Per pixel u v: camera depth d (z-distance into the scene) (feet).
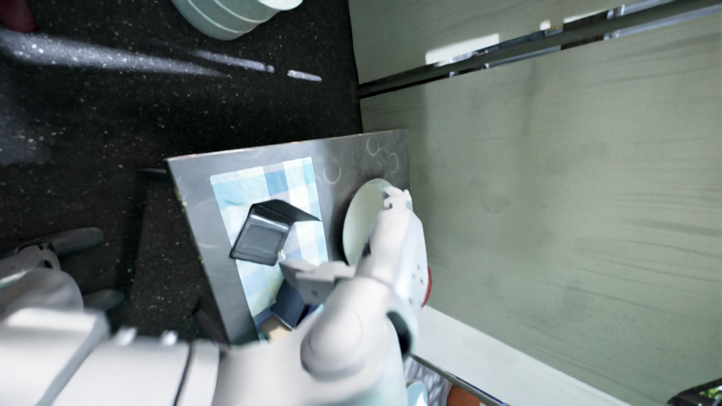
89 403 0.207
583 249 3.629
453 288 5.433
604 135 3.142
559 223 3.767
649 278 3.240
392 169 2.673
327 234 1.987
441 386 14.116
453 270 5.225
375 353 0.330
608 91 2.965
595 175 3.322
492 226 4.434
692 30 2.481
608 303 3.657
